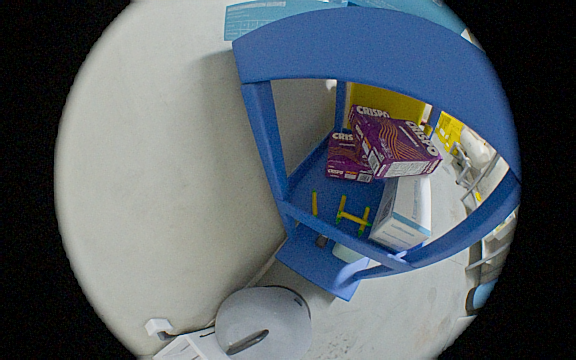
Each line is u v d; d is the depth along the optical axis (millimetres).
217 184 241
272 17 72
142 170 115
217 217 268
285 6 58
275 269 674
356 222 315
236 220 325
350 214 311
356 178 394
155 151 126
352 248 266
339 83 407
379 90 362
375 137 237
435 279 350
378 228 232
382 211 267
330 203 367
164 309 151
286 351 149
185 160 171
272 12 67
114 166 75
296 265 551
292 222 464
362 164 361
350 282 451
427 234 144
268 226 488
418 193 206
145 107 91
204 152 195
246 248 416
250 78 134
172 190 166
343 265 515
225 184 258
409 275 464
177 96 122
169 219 170
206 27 90
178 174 168
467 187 663
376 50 52
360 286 525
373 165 252
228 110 200
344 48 64
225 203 275
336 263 529
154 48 57
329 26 55
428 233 145
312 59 84
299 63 93
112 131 61
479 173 442
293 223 479
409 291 392
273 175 269
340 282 462
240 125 234
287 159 420
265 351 142
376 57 55
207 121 178
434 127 261
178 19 52
